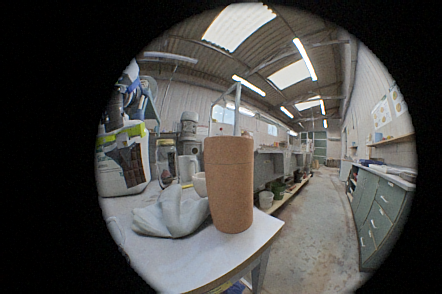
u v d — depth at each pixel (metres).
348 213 1.058
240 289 0.240
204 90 2.728
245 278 0.416
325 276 0.293
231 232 0.122
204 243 0.094
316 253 0.587
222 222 0.120
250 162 0.130
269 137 6.215
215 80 2.831
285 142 6.802
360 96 1.239
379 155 0.867
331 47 0.951
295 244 0.782
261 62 2.120
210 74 2.352
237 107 0.839
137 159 0.130
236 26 0.723
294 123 9.042
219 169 0.109
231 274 0.064
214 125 3.384
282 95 4.366
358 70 0.703
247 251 0.092
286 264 0.545
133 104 0.078
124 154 0.078
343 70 1.615
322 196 1.896
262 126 5.580
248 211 0.135
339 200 1.562
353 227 0.722
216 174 0.110
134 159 0.120
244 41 1.310
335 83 2.657
